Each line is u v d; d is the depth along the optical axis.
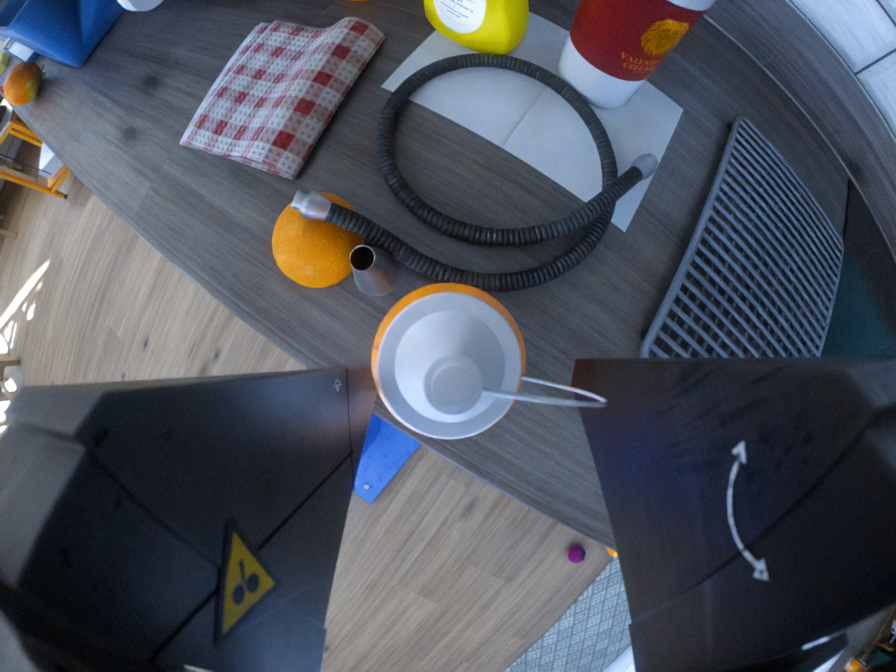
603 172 0.245
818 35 0.144
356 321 0.255
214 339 1.155
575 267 0.255
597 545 1.205
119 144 0.243
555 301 0.256
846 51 0.129
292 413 0.059
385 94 0.248
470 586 1.205
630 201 0.253
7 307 1.121
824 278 0.246
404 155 0.250
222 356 1.158
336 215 0.207
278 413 0.054
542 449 0.261
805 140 0.251
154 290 1.143
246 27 0.240
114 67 0.236
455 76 0.247
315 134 0.238
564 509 0.263
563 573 1.208
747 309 0.243
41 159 0.851
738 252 0.241
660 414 0.053
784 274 0.248
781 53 0.207
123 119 0.241
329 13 0.242
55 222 1.111
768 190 0.240
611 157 0.238
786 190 0.239
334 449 0.077
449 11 0.209
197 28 0.238
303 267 0.225
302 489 0.060
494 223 0.253
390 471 1.169
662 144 0.251
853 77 0.146
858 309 0.257
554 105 0.249
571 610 1.209
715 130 0.251
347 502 0.082
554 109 0.249
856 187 0.254
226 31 0.240
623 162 0.252
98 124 0.240
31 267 1.117
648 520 0.055
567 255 0.243
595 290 0.256
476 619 1.213
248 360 1.160
